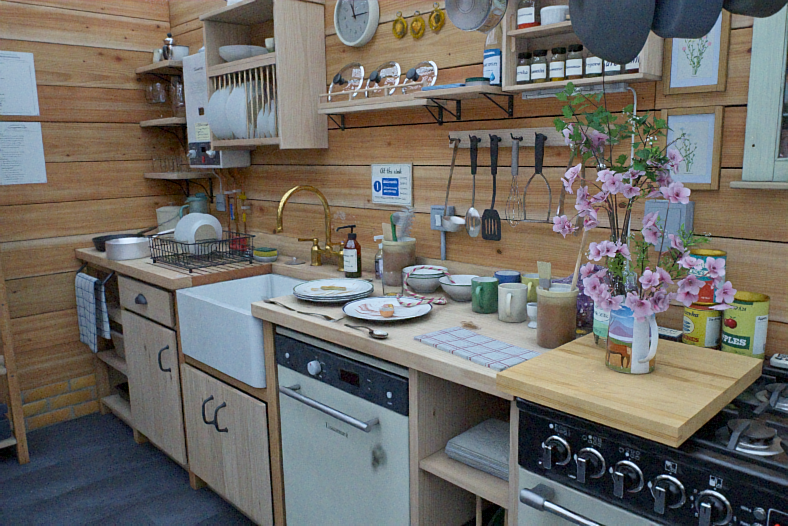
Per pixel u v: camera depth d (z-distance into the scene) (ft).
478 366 4.469
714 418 3.856
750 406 3.884
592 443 3.787
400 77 7.153
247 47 8.603
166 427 8.737
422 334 5.273
